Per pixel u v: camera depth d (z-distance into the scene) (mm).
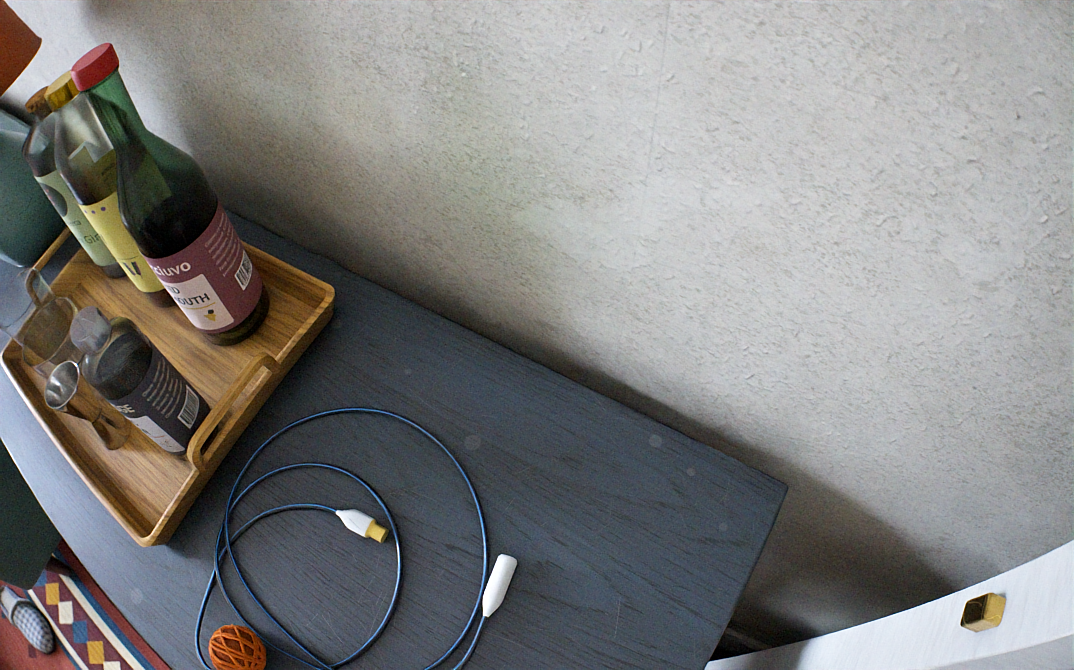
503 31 272
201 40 395
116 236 407
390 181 434
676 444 442
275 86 404
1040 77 142
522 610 382
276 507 413
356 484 428
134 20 413
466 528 412
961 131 185
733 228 303
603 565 398
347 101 379
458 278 498
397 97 352
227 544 393
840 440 393
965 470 335
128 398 333
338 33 325
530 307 476
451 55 302
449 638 372
